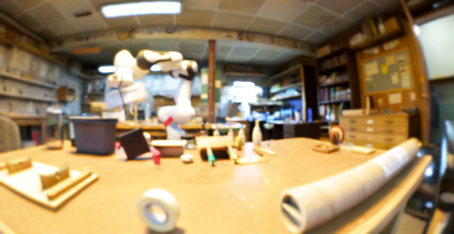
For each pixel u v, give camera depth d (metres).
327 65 2.809
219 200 0.262
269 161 0.504
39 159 0.268
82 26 1.843
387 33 1.452
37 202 0.104
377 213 0.143
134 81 3.990
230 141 0.590
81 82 3.385
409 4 0.996
